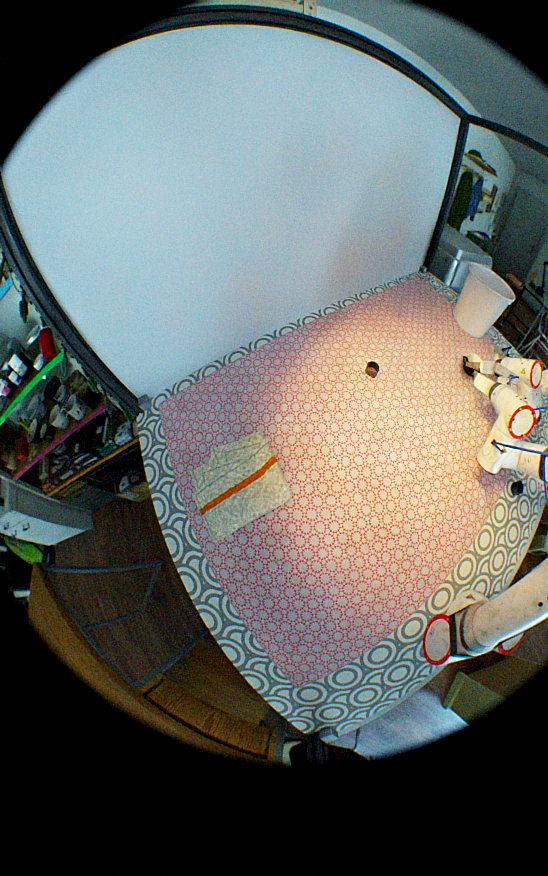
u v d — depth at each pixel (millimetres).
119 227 281
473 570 338
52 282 221
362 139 416
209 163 309
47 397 545
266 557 411
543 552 631
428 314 902
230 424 606
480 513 427
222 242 472
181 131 219
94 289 319
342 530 451
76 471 717
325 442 582
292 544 432
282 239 567
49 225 148
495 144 1173
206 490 478
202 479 498
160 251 386
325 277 778
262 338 796
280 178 424
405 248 920
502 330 2240
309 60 178
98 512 1004
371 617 314
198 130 237
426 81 229
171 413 617
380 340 796
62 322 270
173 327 546
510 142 945
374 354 756
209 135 259
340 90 269
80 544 787
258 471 504
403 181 604
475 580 317
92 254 270
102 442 758
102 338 403
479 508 437
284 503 490
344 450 568
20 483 369
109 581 708
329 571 393
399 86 271
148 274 401
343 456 559
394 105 333
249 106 243
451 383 688
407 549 410
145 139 187
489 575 312
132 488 958
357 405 645
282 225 533
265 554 415
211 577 368
